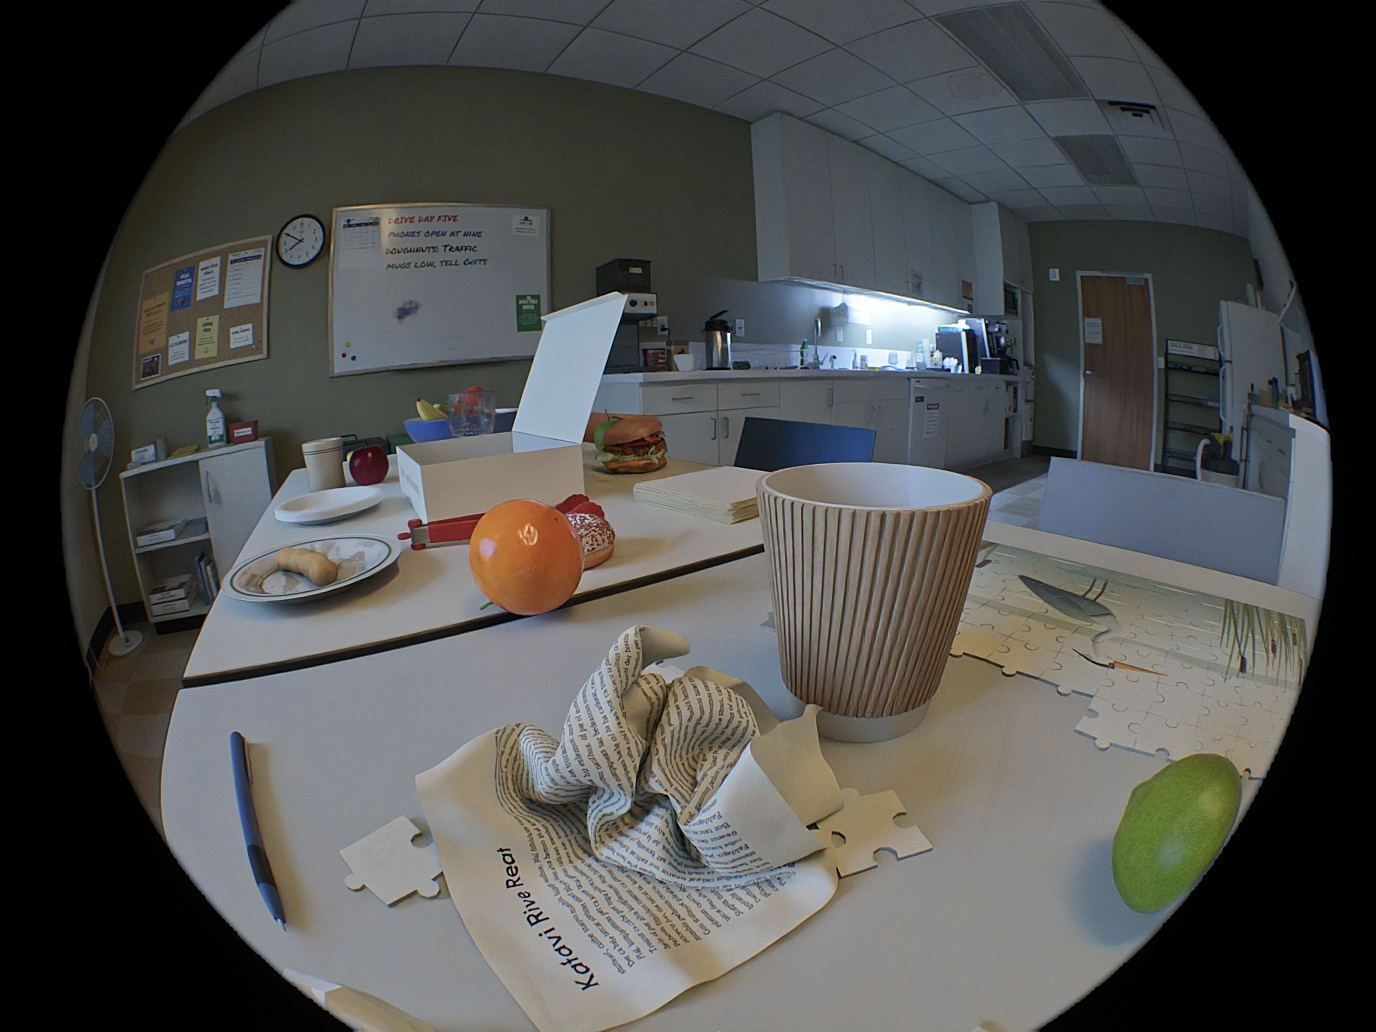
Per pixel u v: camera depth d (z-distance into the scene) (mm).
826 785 176
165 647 1426
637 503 688
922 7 1653
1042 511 552
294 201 1860
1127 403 4605
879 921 125
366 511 687
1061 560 410
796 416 3171
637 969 110
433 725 234
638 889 144
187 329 1631
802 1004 97
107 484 1374
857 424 3528
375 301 2248
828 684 216
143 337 1431
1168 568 360
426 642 323
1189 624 257
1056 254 4923
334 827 152
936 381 4026
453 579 434
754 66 2541
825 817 176
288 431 2100
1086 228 4504
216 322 1740
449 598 394
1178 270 3665
